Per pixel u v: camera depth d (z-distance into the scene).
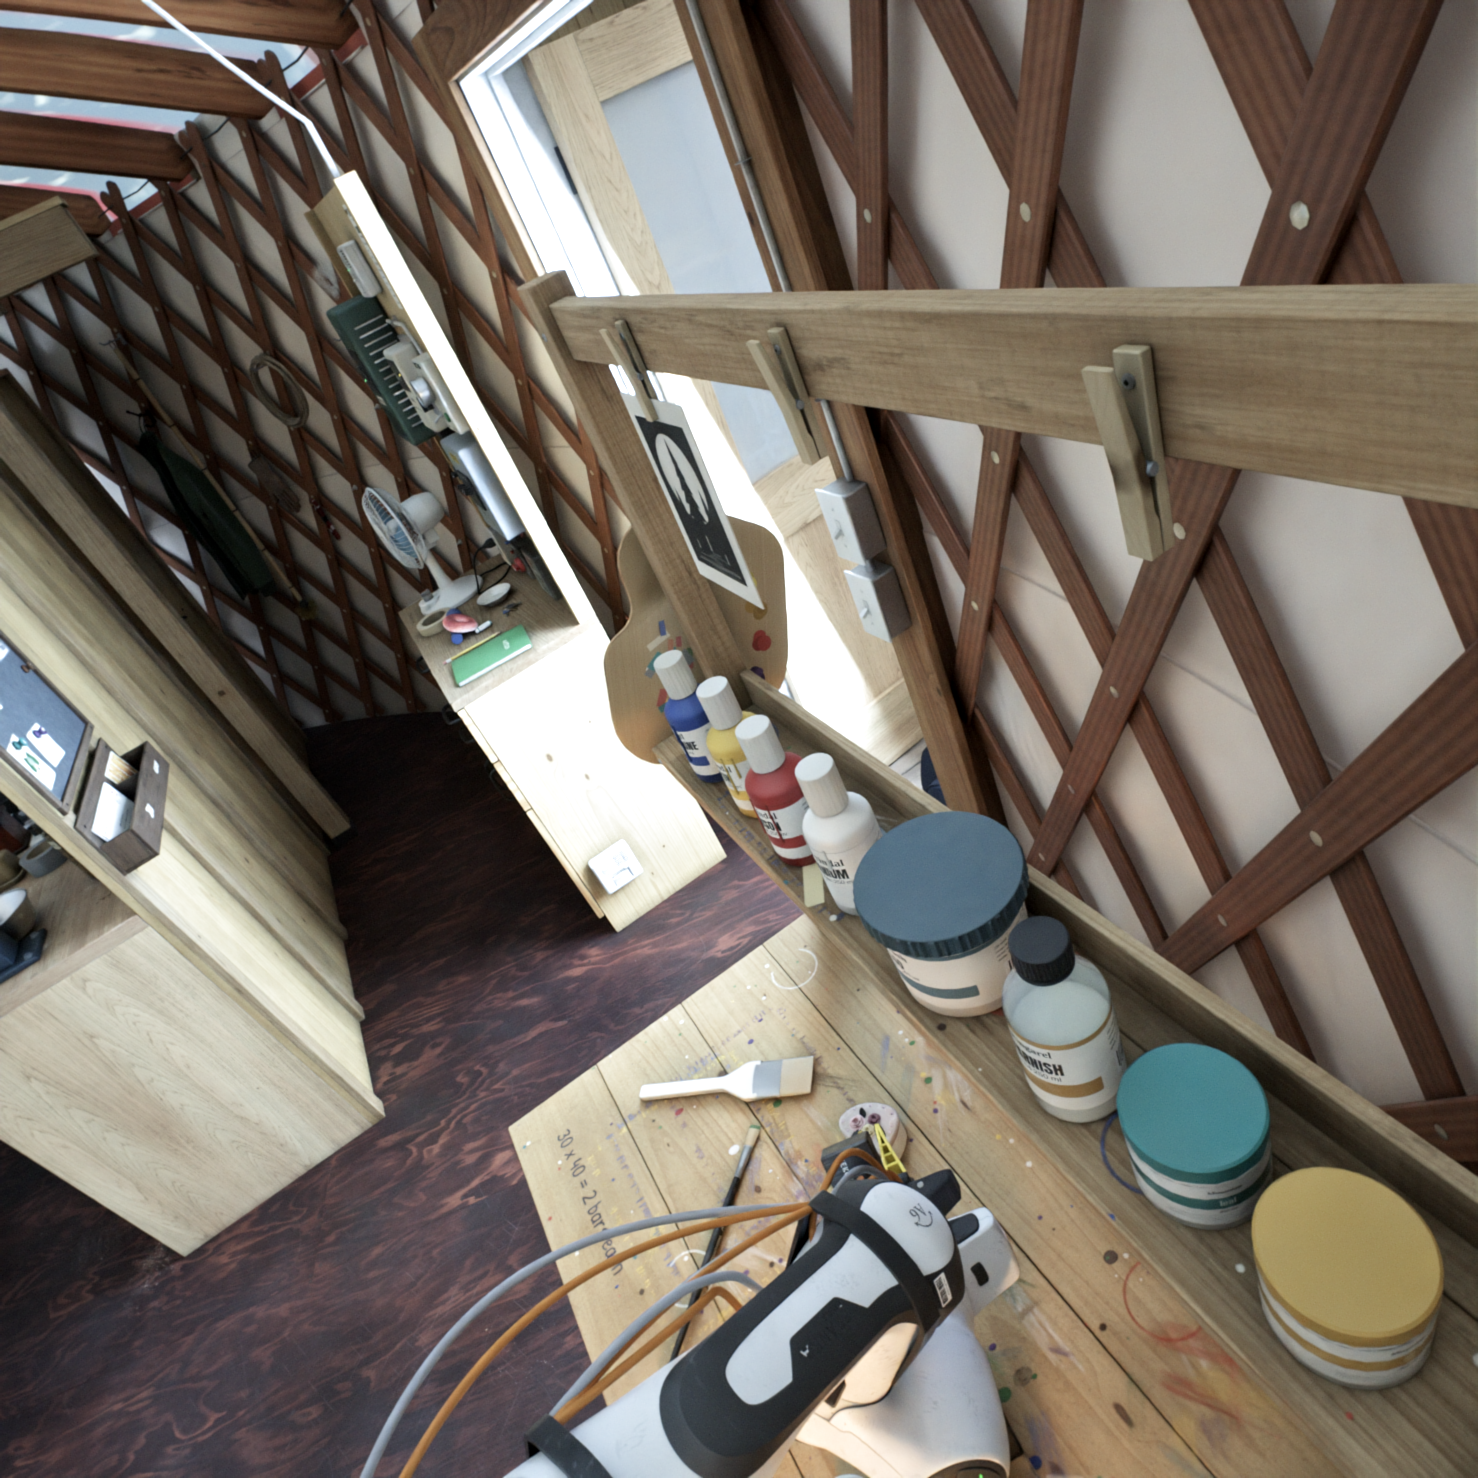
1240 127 0.597
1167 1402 0.755
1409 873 0.785
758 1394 0.474
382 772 4.194
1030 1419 0.779
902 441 1.286
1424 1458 0.410
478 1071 2.575
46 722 2.107
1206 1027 0.574
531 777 2.476
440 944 3.075
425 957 3.052
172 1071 2.237
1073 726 1.333
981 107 0.790
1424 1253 0.410
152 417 3.758
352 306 2.339
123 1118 2.225
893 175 1.023
